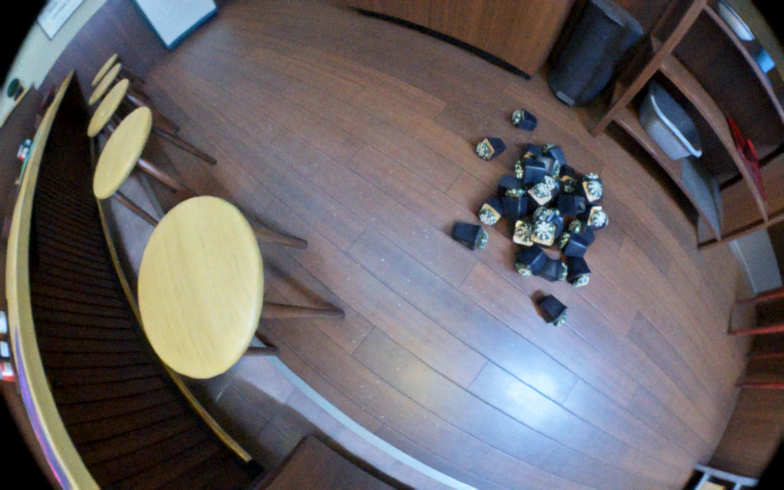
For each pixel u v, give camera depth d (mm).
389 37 1107
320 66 1053
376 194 870
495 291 785
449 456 648
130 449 257
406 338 753
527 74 992
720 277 751
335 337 755
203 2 1154
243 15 1323
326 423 681
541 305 737
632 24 467
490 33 858
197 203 378
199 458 449
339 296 787
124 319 636
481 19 817
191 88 1091
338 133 938
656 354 692
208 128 983
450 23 923
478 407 692
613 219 842
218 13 1418
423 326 762
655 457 537
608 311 753
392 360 736
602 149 928
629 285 774
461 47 1082
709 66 370
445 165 896
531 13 658
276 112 981
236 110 1001
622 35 527
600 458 593
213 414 667
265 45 1144
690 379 630
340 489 424
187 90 1090
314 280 799
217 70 1114
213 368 308
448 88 996
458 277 798
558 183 807
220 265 347
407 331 759
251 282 343
